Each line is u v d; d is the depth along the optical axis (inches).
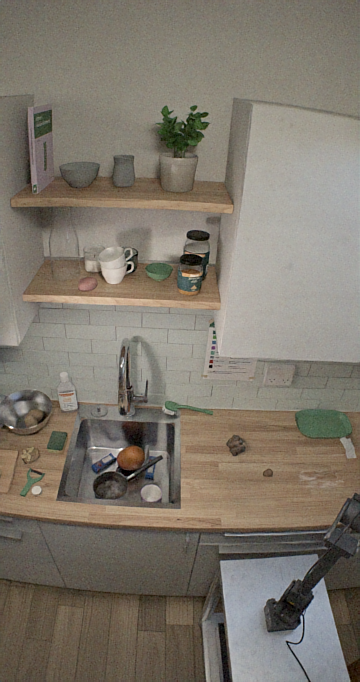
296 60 39.54
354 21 36.59
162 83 41.54
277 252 39.64
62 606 70.28
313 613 45.32
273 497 56.36
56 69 40.09
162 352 63.84
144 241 53.48
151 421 67.48
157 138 45.48
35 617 67.56
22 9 35.91
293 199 36.38
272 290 42.19
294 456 62.85
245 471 60.12
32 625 66.13
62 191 41.86
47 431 63.93
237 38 38.32
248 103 33.12
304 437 66.28
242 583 49.06
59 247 53.81
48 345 63.07
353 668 47.25
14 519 53.89
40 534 56.29
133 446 65.33
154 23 37.38
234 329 45.10
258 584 48.95
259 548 56.83
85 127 44.46
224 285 45.45
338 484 58.39
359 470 60.63
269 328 45.01
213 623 65.04
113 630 67.37
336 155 33.68
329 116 31.60
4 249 40.06
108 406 69.64
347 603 72.90
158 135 45.26
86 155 46.54
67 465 58.73
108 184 44.73
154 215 51.35
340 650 41.14
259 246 39.29
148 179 47.44
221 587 49.67
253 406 70.83
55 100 42.30
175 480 58.08
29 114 36.00
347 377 67.21
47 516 51.32
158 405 70.45
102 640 65.48
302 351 46.90
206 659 59.68
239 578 49.67
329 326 44.81
